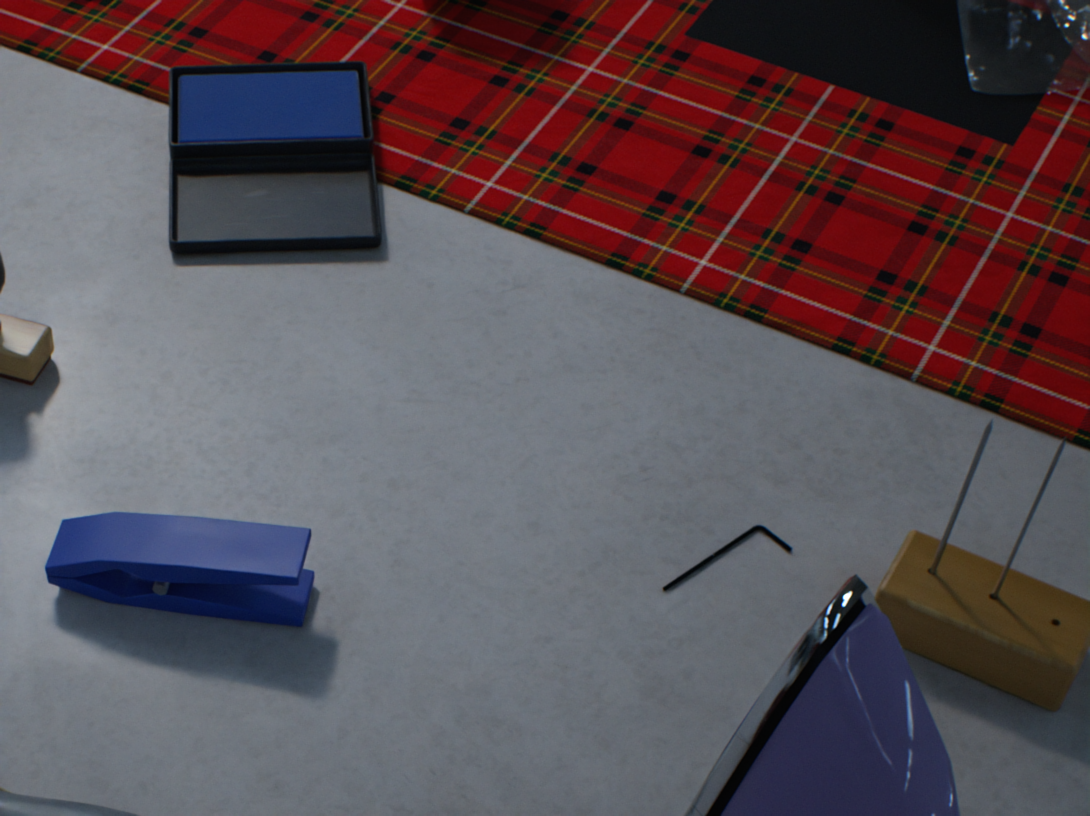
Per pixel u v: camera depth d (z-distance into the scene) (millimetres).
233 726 815
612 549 875
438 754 807
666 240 1002
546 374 943
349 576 865
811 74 1089
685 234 1005
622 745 810
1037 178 1036
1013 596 819
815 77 1087
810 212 1016
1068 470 906
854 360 950
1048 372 944
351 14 1124
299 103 1048
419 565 869
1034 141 1055
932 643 827
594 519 886
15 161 1043
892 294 978
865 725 499
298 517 886
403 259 994
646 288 982
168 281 984
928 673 833
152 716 819
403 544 877
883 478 902
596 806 791
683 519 886
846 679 498
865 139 1055
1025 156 1047
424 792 795
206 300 975
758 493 896
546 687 828
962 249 999
